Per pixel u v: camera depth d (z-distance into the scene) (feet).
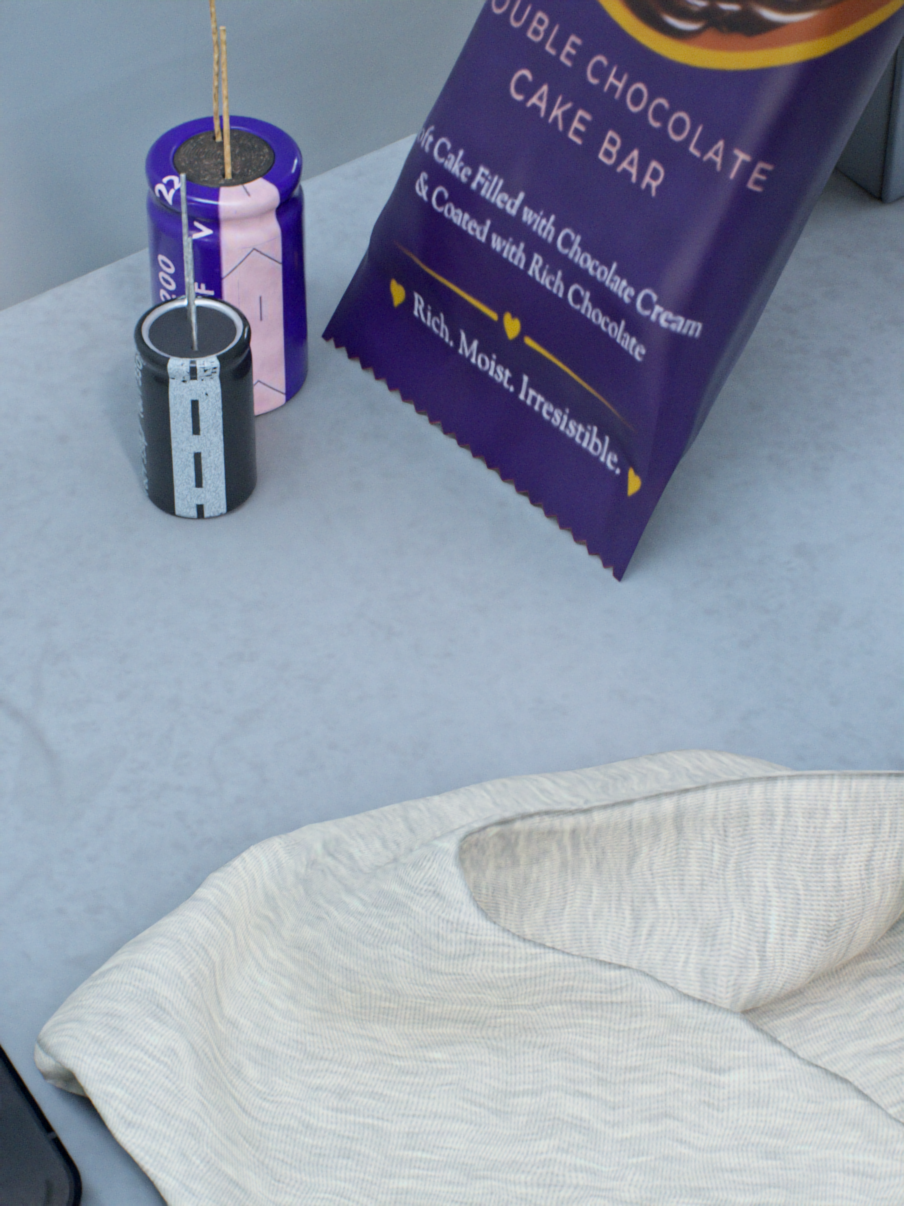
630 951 1.444
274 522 1.718
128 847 1.550
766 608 1.675
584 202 1.669
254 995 1.446
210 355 1.659
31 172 2.128
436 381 1.772
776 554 1.705
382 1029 1.416
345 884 1.425
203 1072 1.399
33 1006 1.478
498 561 1.698
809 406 1.793
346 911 1.405
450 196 1.725
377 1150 1.412
